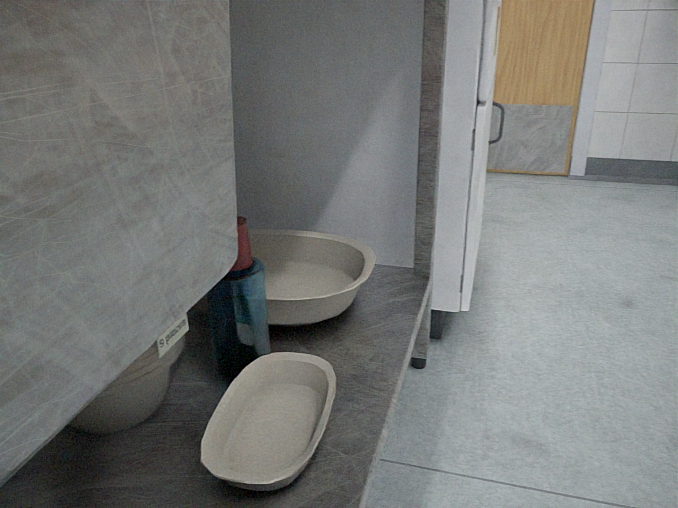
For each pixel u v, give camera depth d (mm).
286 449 712
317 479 671
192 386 839
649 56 2324
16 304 190
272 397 806
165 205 269
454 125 1140
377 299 1077
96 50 210
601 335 1377
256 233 1186
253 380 802
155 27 243
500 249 1863
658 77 2345
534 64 2461
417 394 1181
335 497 646
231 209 341
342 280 1121
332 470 684
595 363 1272
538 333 1390
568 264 1750
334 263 1150
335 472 681
